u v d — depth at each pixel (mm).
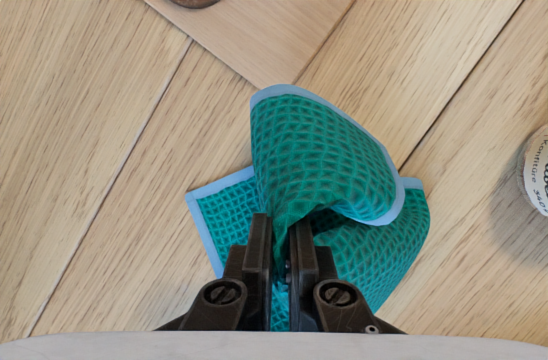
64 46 264
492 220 235
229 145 255
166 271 275
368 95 237
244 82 248
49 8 262
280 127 152
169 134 261
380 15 229
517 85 223
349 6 225
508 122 226
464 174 234
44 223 286
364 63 234
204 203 260
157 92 258
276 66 235
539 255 233
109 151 269
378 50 232
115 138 267
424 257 244
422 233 211
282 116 156
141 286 279
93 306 288
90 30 260
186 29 241
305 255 94
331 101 241
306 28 230
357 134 165
